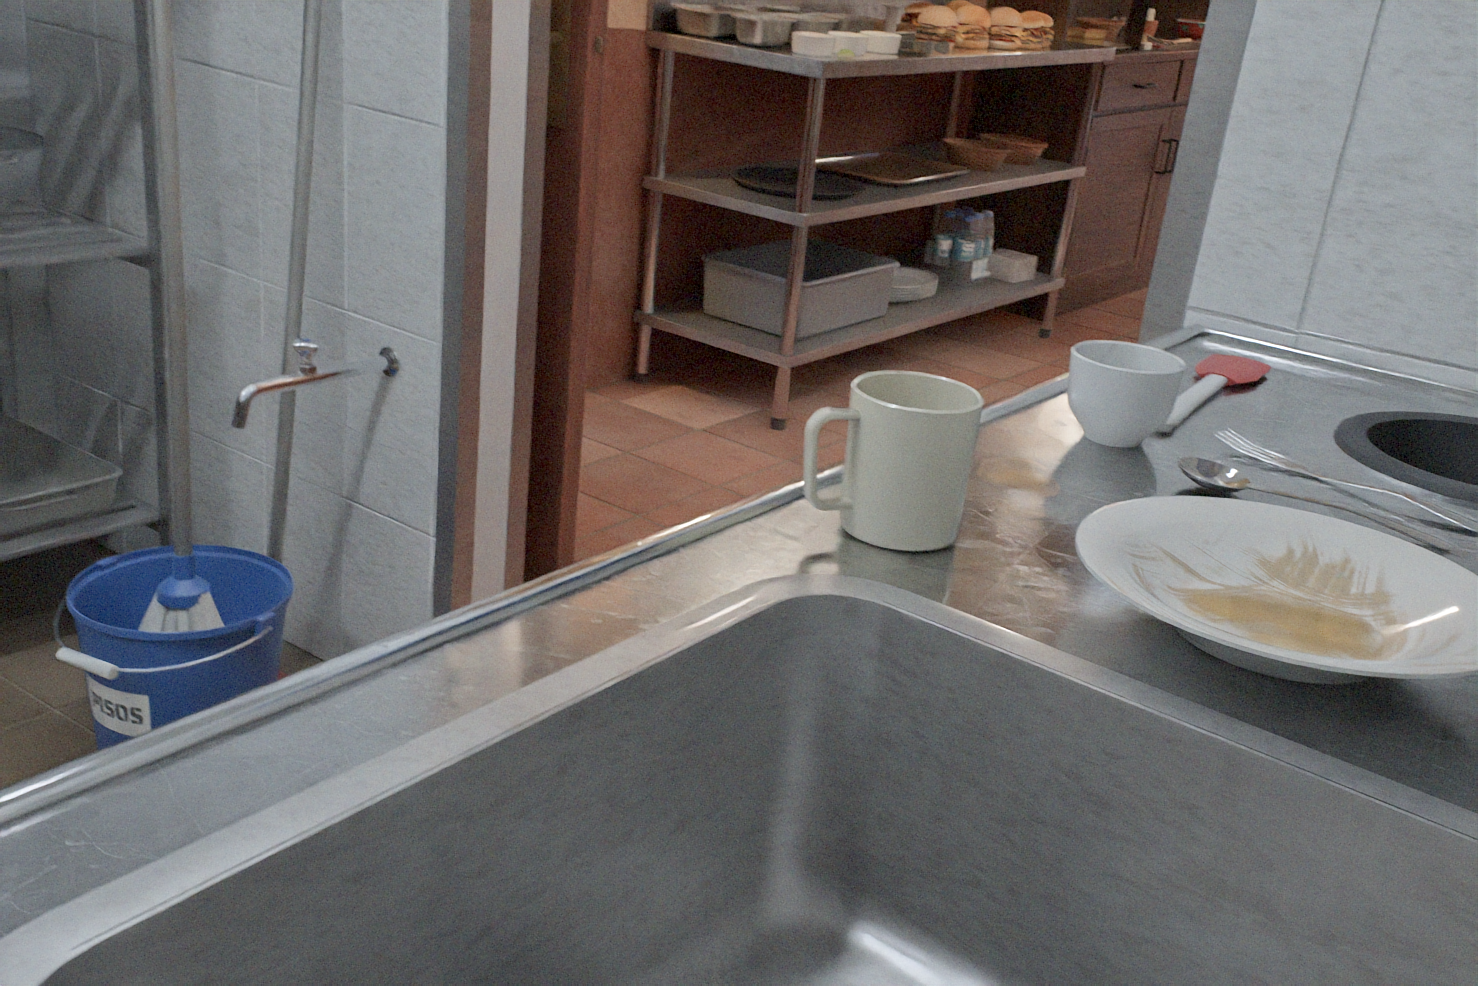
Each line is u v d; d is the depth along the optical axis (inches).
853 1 180.38
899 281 182.50
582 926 30.96
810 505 39.61
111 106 102.76
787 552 36.59
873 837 35.78
